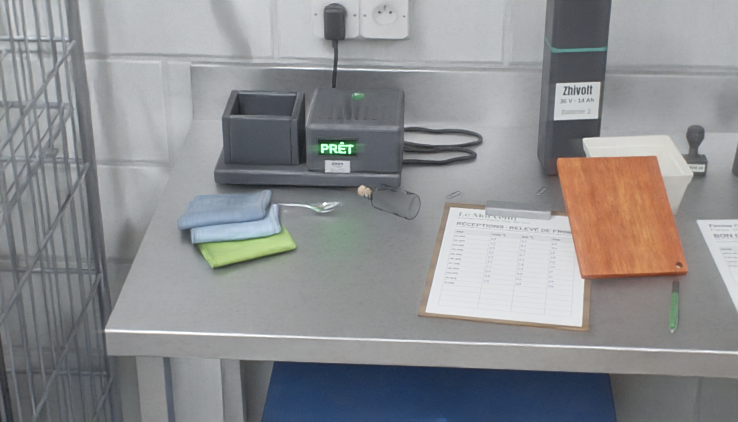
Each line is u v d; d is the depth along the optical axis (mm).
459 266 1912
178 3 2290
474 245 1964
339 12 2210
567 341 1755
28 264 2030
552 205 2081
